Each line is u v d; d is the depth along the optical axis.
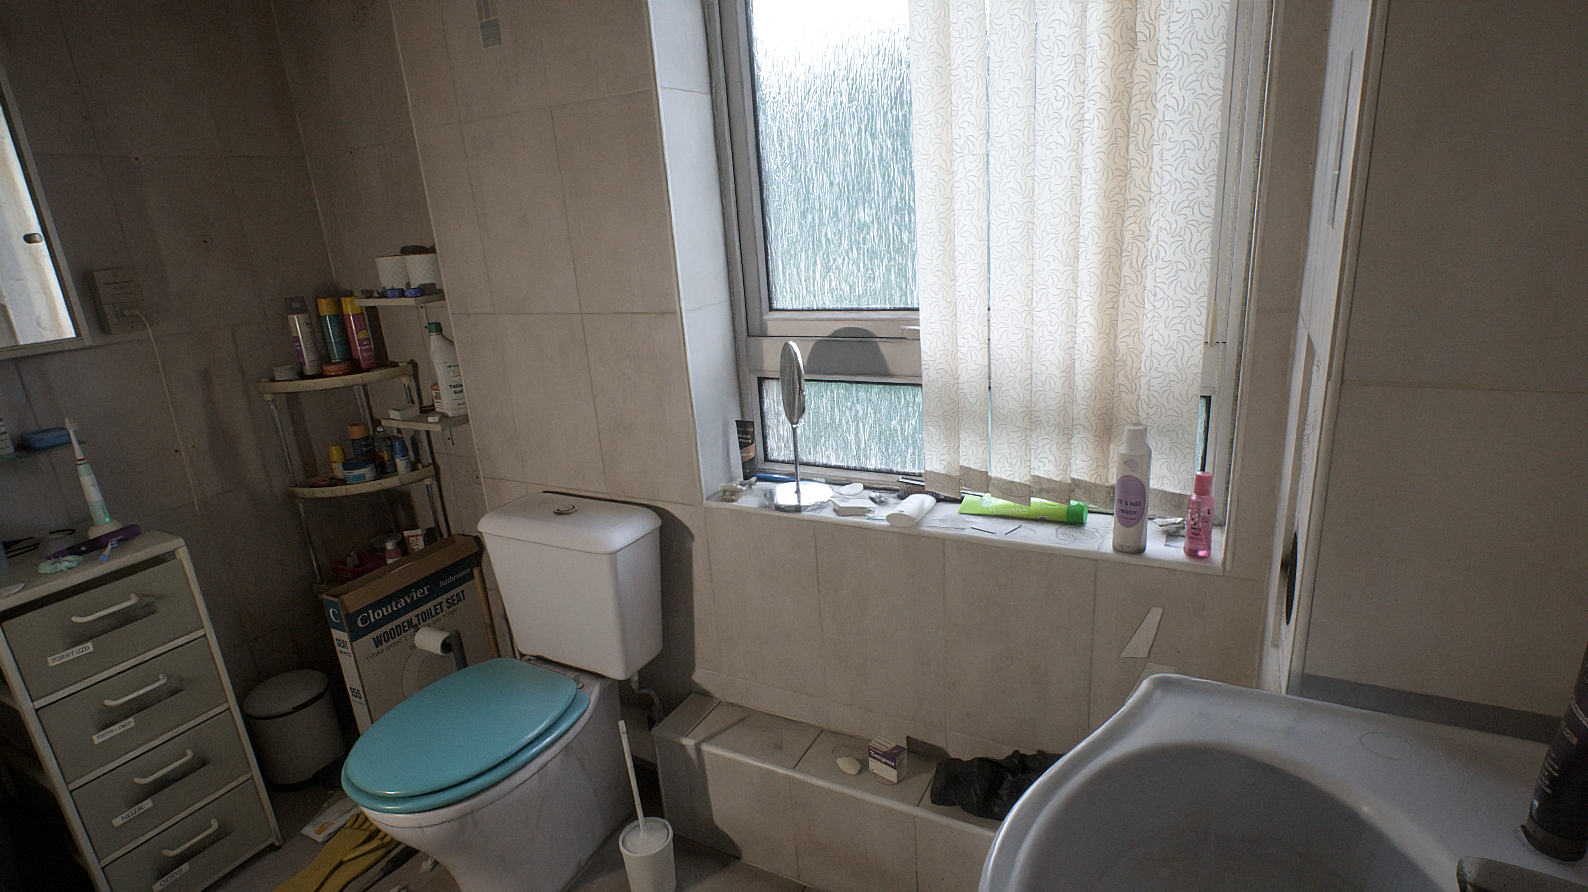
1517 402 0.665
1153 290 1.274
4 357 1.595
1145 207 1.247
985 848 1.463
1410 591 0.743
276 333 2.196
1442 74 0.627
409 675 2.200
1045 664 1.474
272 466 2.215
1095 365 1.362
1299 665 0.808
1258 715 0.748
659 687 1.999
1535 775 0.648
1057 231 1.329
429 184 1.863
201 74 1.984
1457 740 0.693
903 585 1.570
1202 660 1.335
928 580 1.540
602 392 1.798
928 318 1.491
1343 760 0.683
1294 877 0.671
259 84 2.104
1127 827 0.701
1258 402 1.182
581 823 1.787
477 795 1.455
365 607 2.069
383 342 2.307
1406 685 0.768
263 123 2.121
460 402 2.093
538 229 1.746
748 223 1.731
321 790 2.121
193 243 2.001
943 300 1.452
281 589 2.263
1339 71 0.839
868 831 1.587
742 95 1.650
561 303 1.777
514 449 1.994
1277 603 1.057
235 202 2.078
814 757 1.683
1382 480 0.728
